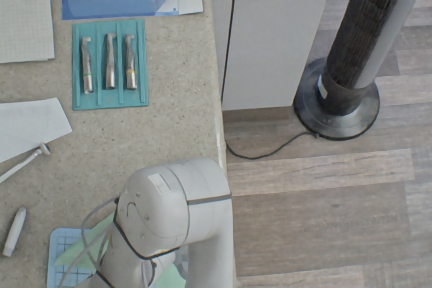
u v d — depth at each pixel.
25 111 1.369
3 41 1.427
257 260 2.164
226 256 0.799
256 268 2.154
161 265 1.075
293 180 2.263
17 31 1.435
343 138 2.301
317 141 2.312
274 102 2.213
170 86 1.398
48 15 1.450
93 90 1.378
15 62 1.418
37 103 1.365
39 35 1.430
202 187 0.779
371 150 2.299
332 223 2.207
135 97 1.386
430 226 2.197
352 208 2.225
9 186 1.320
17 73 1.409
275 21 1.742
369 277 2.137
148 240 0.769
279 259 2.165
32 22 1.444
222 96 2.052
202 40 1.435
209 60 1.419
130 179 0.790
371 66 1.963
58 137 1.357
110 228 0.827
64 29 1.446
